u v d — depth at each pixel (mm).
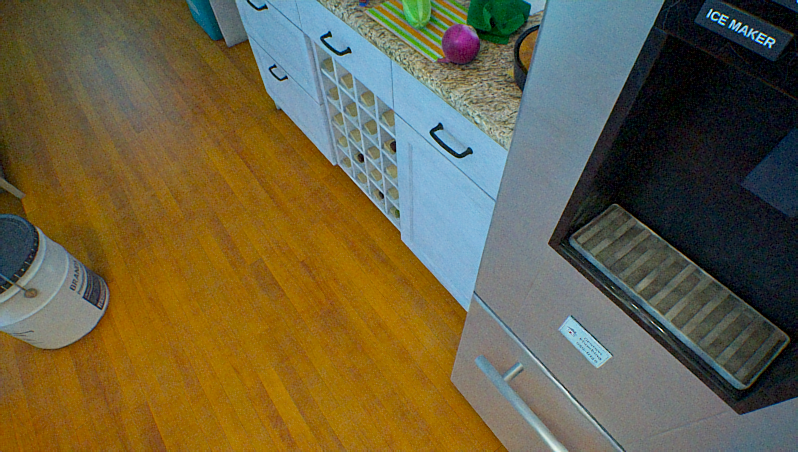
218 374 1484
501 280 693
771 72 249
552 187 471
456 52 841
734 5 246
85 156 2084
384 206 1695
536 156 465
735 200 409
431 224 1324
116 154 2082
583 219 503
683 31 277
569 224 478
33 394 1471
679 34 280
